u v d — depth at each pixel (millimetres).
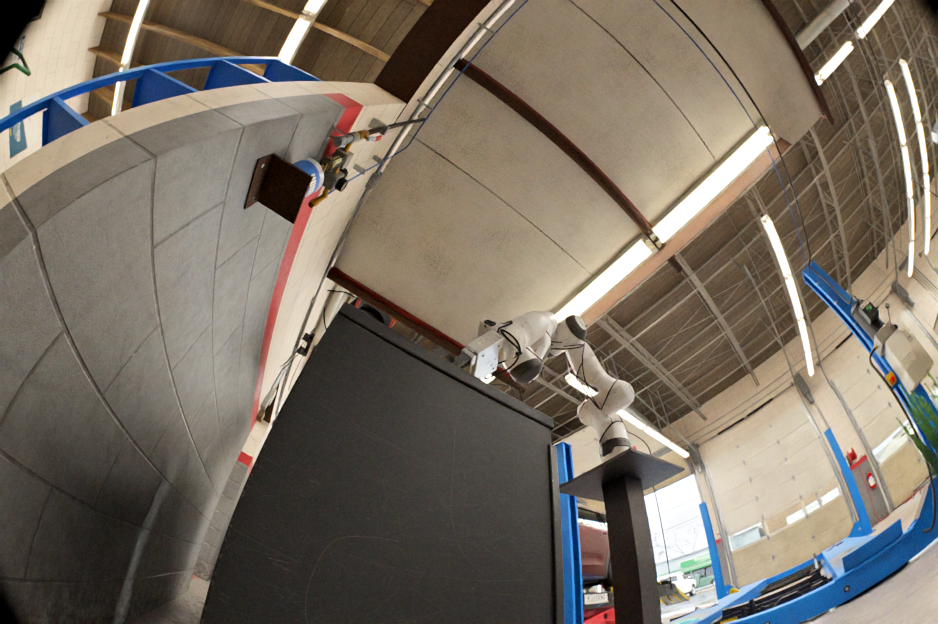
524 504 493
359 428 399
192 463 865
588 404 1203
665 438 6087
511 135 1555
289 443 321
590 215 1833
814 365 5102
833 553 1451
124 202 199
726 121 1281
